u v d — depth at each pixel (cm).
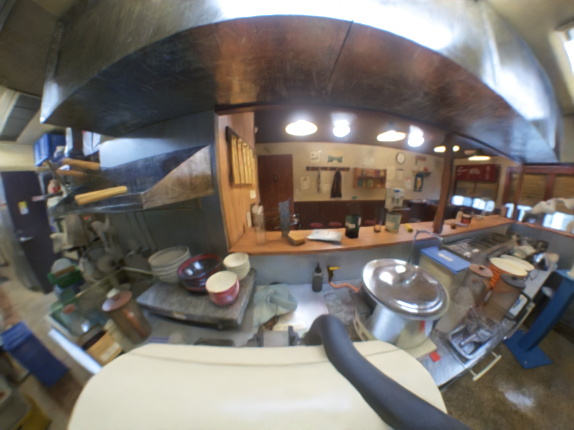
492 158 182.6
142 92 27.4
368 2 16.6
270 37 21.5
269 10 15.4
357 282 73.3
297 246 72.8
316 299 63.4
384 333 30.5
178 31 14.7
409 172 297.0
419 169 296.2
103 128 34.8
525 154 48.3
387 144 263.2
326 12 16.0
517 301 27.8
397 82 33.7
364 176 278.8
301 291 69.4
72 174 24.8
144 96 29.5
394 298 31.3
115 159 50.5
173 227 63.5
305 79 37.9
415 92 36.3
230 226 73.0
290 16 16.5
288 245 74.2
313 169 283.2
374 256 74.9
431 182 306.9
